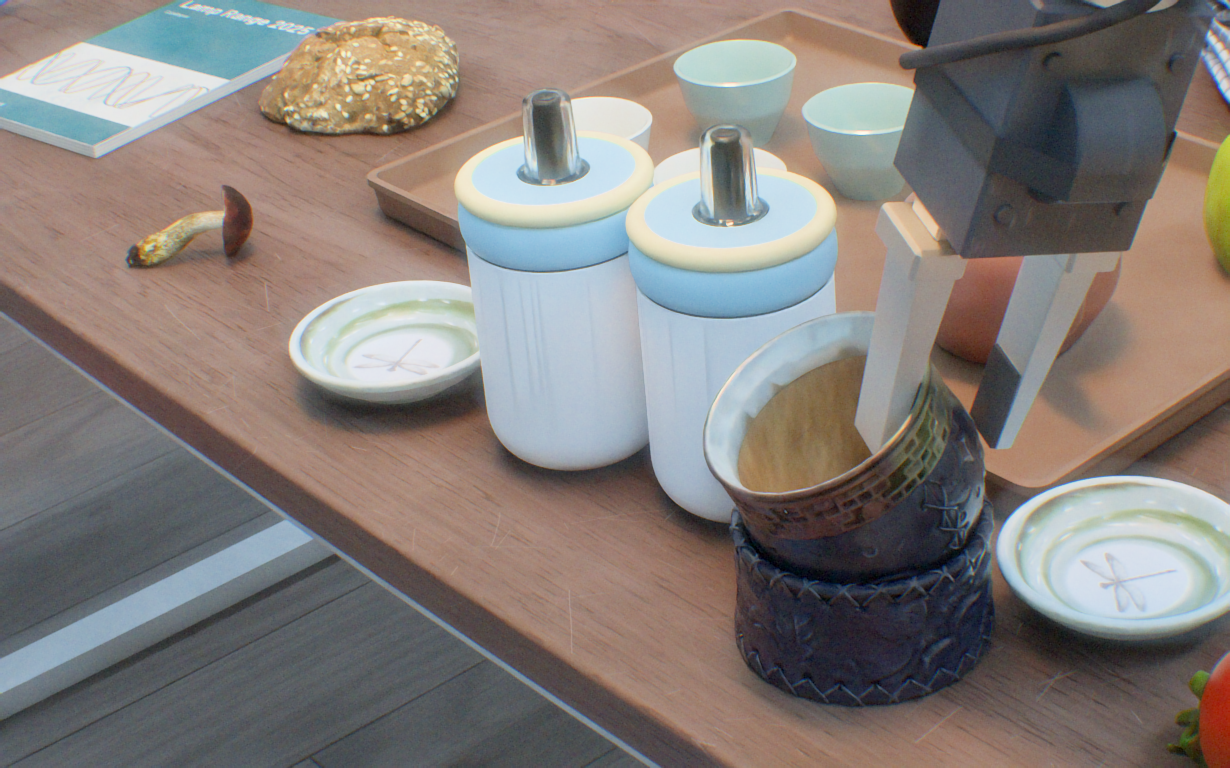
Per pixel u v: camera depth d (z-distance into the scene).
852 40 1.263
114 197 1.196
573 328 0.870
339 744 1.951
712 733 0.758
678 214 0.834
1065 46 0.633
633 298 0.878
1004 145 0.648
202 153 1.238
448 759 1.922
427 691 2.011
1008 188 0.661
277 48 1.351
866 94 1.126
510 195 0.861
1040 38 0.624
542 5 1.400
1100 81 0.645
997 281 0.913
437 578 0.859
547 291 0.863
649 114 1.112
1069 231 0.681
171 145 1.253
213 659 2.076
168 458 2.409
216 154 1.235
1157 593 0.791
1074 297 0.724
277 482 0.941
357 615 2.123
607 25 1.359
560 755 1.915
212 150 1.241
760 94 1.143
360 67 1.246
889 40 1.242
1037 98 0.643
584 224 0.852
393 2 1.429
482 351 0.902
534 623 0.823
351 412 0.971
